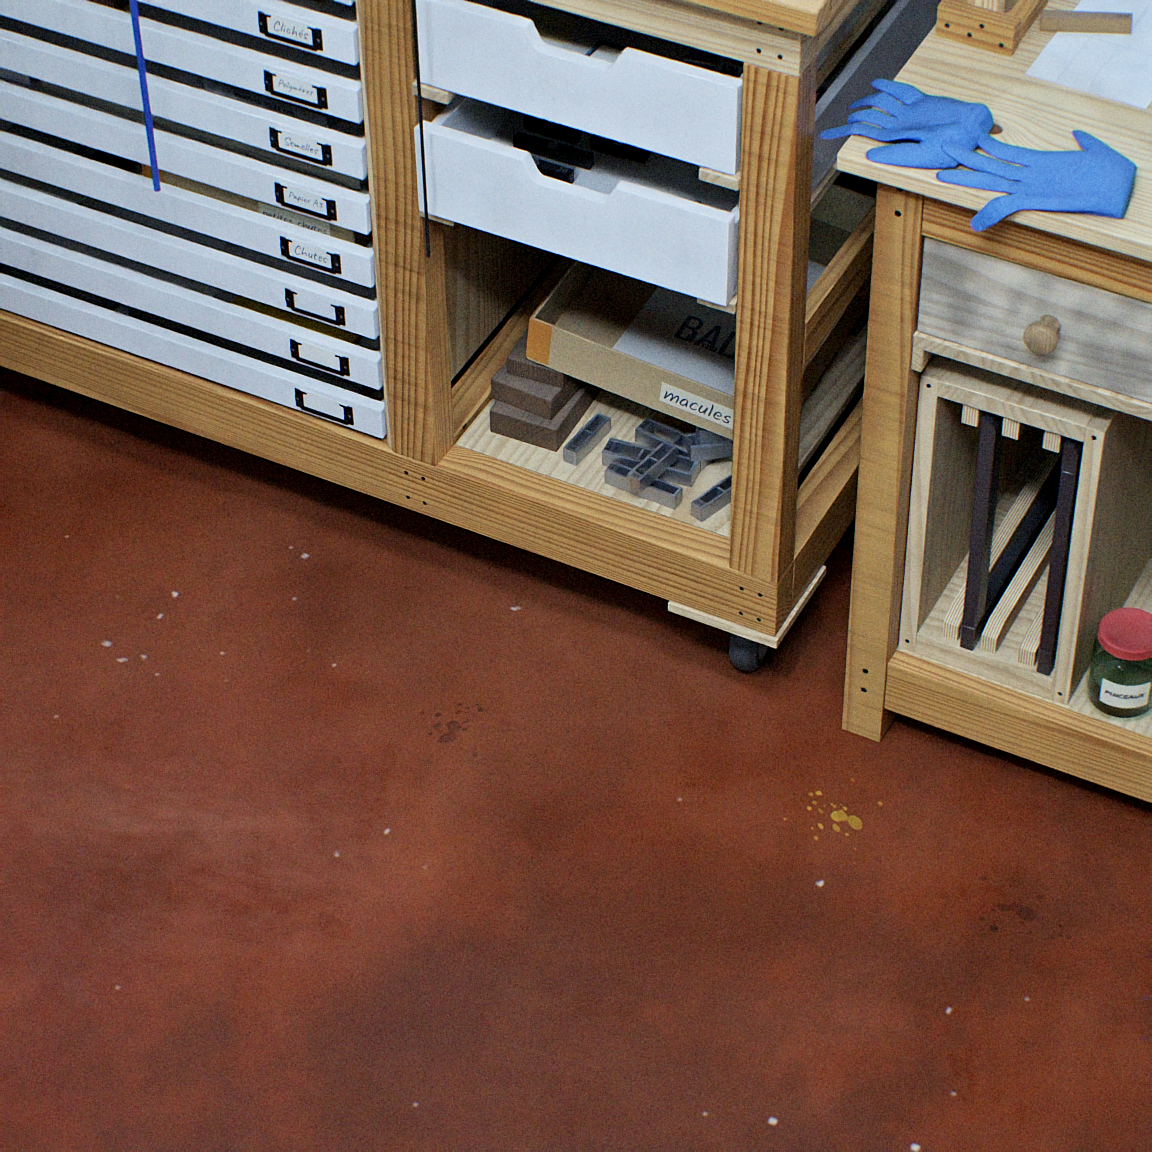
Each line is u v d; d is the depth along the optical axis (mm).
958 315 3141
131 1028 3316
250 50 3340
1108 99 3096
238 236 3514
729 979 3350
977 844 3479
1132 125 3064
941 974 3350
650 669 3680
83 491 3916
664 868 3462
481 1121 3223
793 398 3292
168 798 3548
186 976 3365
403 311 3458
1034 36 3175
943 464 3367
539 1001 3333
